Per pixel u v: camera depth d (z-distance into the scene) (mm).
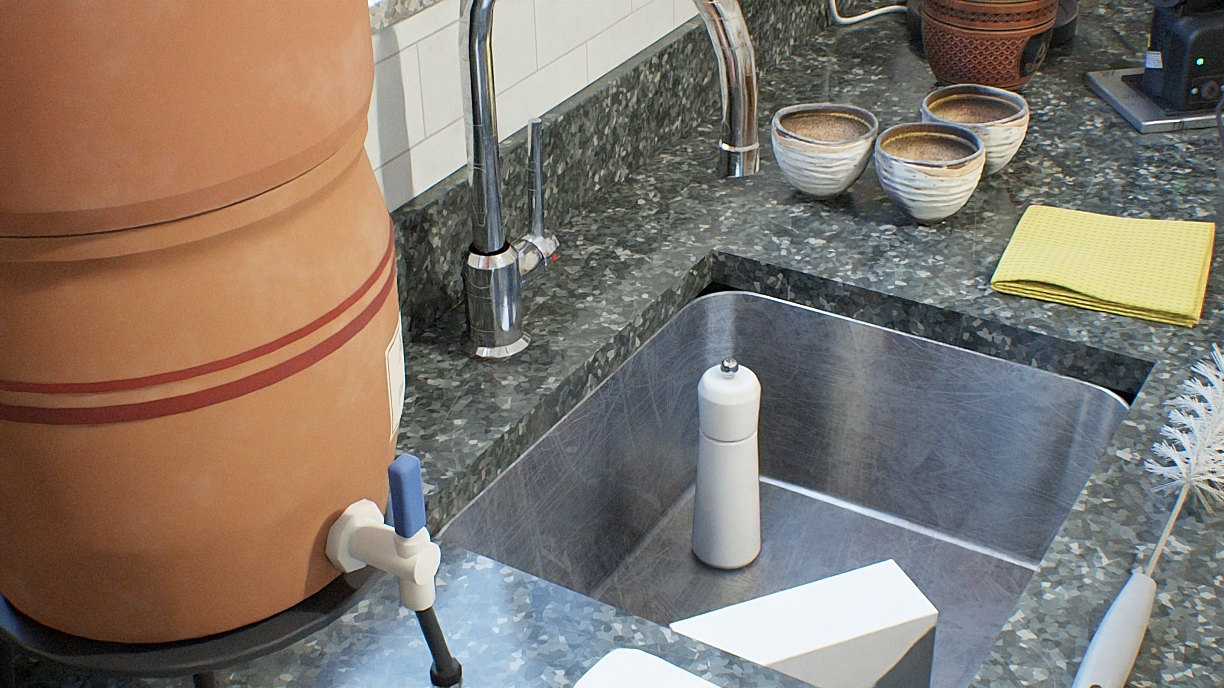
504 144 1259
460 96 1199
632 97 1400
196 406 639
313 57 616
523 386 1142
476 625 925
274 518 686
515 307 1163
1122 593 898
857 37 1713
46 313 614
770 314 1307
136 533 663
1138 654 888
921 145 1365
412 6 1109
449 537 1060
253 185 614
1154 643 895
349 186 679
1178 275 1224
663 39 1447
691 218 1359
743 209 1371
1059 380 1191
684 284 1281
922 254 1292
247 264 633
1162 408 1094
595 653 902
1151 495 1011
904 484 1302
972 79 1539
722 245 1316
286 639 723
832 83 1605
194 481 656
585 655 900
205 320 628
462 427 1099
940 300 1228
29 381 625
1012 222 1336
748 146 984
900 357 1257
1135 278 1223
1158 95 1514
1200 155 1436
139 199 590
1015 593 1237
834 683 1054
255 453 664
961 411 1246
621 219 1362
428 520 1036
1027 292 1223
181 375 630
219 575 691
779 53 1647
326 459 693
